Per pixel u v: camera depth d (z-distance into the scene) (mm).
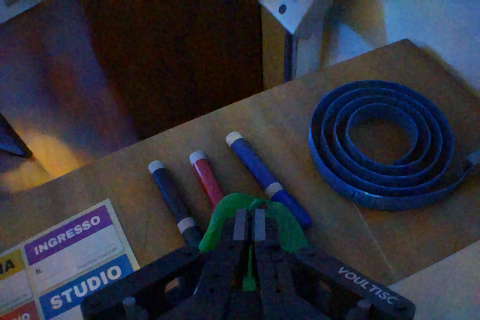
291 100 469
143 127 1138
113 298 137
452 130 430
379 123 442
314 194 393
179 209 371
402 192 367
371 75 488
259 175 390
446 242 352
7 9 2086
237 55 1095
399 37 576
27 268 358
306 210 383
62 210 397
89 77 1652
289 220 263
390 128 437
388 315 127
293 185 400
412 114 424
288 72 835
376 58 507
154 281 148
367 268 344
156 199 400
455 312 311
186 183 409
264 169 393
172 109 1139
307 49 877
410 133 419
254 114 459
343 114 435
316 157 394
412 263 343
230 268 148
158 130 1179
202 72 1084
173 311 133
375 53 513
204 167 398
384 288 140
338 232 367
